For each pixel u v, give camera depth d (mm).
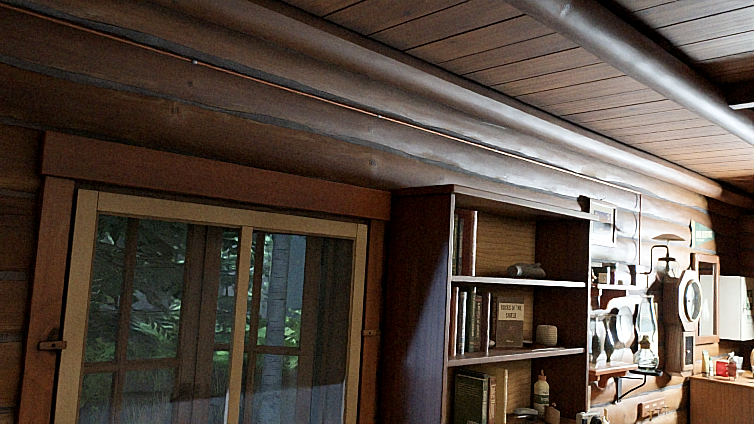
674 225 3563
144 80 1421
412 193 1857
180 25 1483
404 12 1618
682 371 3341
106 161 1321
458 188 1761
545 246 2454
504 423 2026
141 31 1423
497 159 2366
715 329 3904
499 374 2052
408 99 2030
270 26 1539
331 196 1749
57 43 1291
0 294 1206
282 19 1550
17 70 1242
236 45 1587
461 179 2211
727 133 2678
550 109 2461
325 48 1663
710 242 3952
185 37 1494
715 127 2590
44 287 1243
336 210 1760
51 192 1257
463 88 2047
